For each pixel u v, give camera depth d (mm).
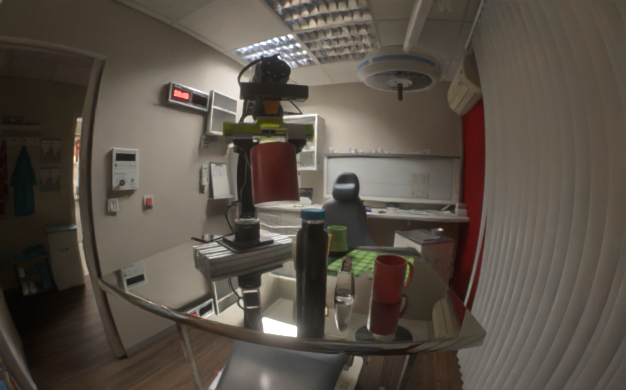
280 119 456
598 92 254
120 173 1188
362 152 2677
